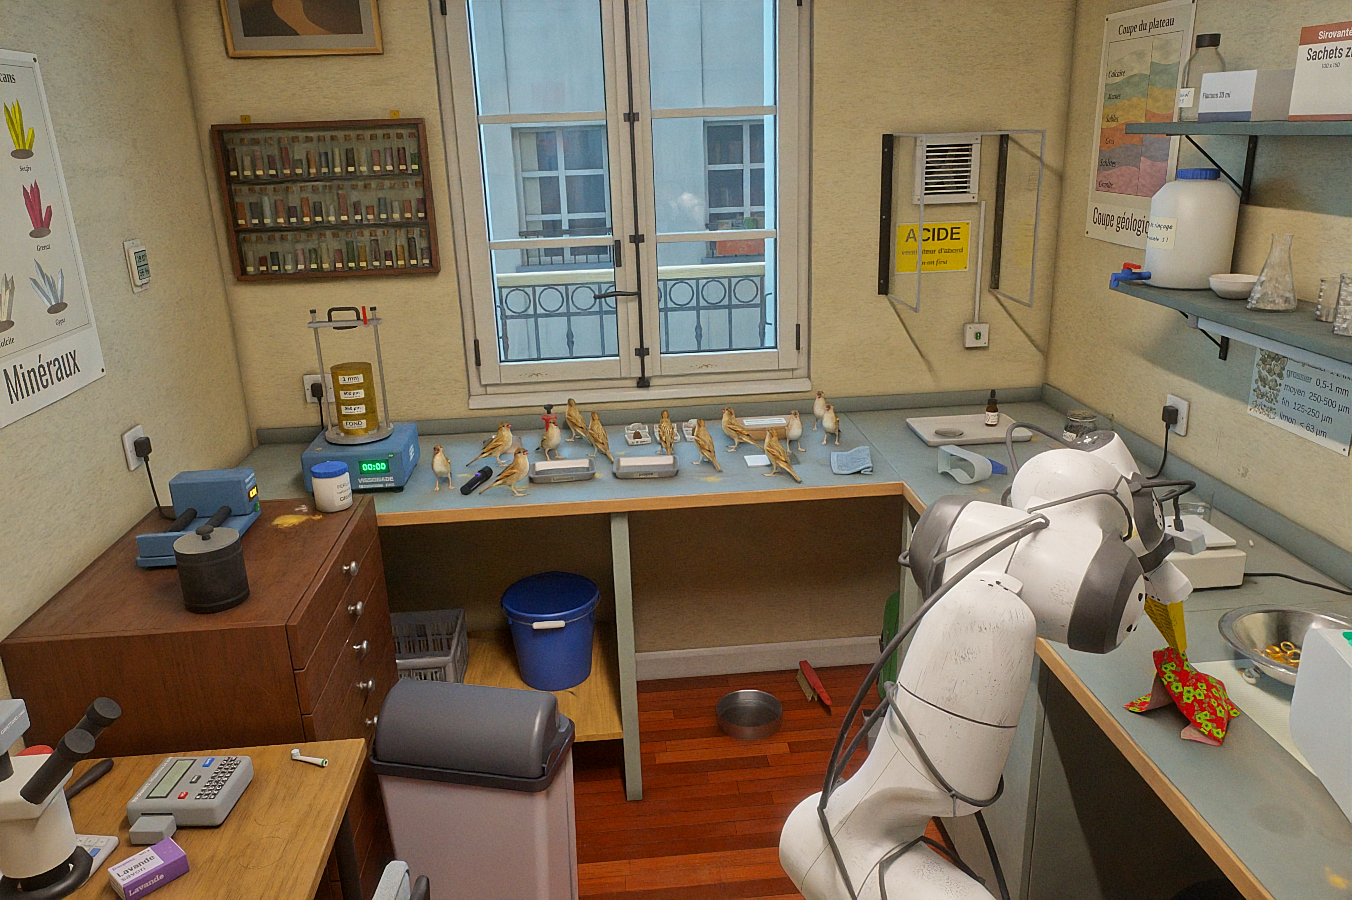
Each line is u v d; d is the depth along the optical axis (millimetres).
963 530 943
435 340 2922
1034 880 1977
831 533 3224
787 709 3124
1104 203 2689
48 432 1889
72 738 1122
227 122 2692
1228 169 2161
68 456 1953
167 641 1720
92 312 2071
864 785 897
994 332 3062
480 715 1976
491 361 2979
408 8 2645
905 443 2766
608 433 2948
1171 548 1393
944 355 3071
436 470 2493
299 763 1708
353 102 2704
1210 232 2045
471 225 2852
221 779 1591
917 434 2815
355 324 2479
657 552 3192
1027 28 2796
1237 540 2077
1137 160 2513
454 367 2951
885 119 2839
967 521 948
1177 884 2012
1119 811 1942
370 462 2476
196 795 1554
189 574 1752
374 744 2033
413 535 3103
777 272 2985
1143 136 2480
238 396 2873
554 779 2014
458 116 2760
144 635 1713
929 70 2808
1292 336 1673
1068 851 1962
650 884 2423
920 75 2810
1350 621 1599
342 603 2029
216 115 2685
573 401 2869
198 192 2668
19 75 1855
